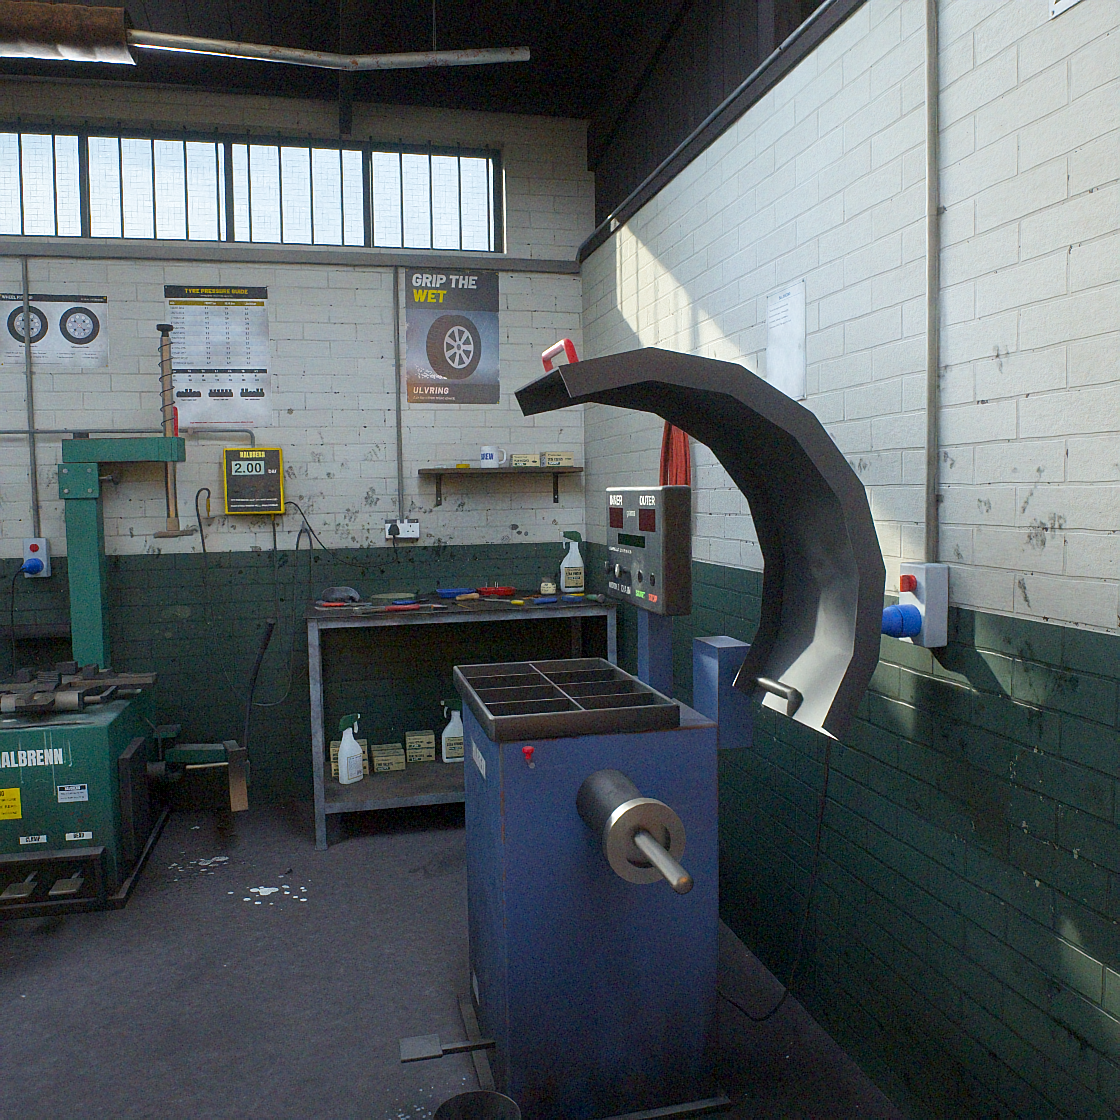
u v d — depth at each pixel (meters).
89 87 3.730
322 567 4.072
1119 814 1.388
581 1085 1.927
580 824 1.889
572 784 1.879
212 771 4.019
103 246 3.751
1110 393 1.382
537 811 1.866
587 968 1.913
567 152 4.205
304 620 4.069
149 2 3.359
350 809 3.550
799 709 1.685
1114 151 1.353
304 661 4.080
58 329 3.762
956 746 1.764
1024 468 1.565
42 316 3.745
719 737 1.959
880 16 1.914
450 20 3.575
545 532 4.295
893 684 1.963
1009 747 1.621
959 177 1.697
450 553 4.199
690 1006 1.973
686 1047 1.978
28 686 3.253
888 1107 1.985
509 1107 1.822
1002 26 1.567
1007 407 1.600
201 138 3.938
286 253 3.919
